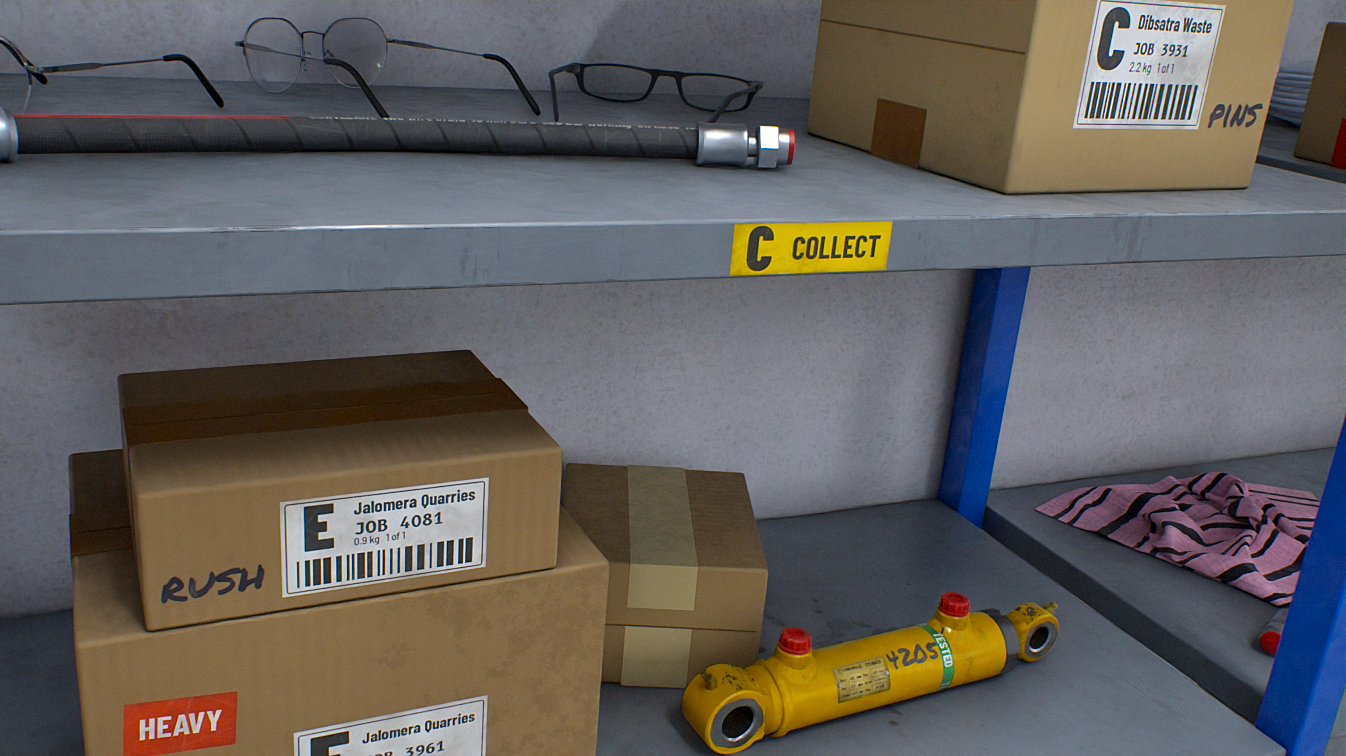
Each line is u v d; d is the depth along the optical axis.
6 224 0.437
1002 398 1.195
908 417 1.208
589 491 0.959
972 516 1.234
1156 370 1.329
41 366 0.865
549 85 0.945
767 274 0.563
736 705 0.809
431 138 0.634
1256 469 1.394
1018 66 0.644
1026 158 0.659
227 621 0.568
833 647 0.870
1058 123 0.661
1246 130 0.732
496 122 0.645
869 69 0.757
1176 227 0.658
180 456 0.568
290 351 0.934
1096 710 0.909
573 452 1.066
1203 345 1.345
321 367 0.694
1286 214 0.689
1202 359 1.353
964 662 0.897
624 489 0.968
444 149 0.641
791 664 0.832
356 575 0.587
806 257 0.568
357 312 0.945
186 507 0.539
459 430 0.624
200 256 0.459
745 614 0.872
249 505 0.552
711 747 0.812
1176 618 1.051
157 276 0.455
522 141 0.645
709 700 0.810
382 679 0.614
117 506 0.664
